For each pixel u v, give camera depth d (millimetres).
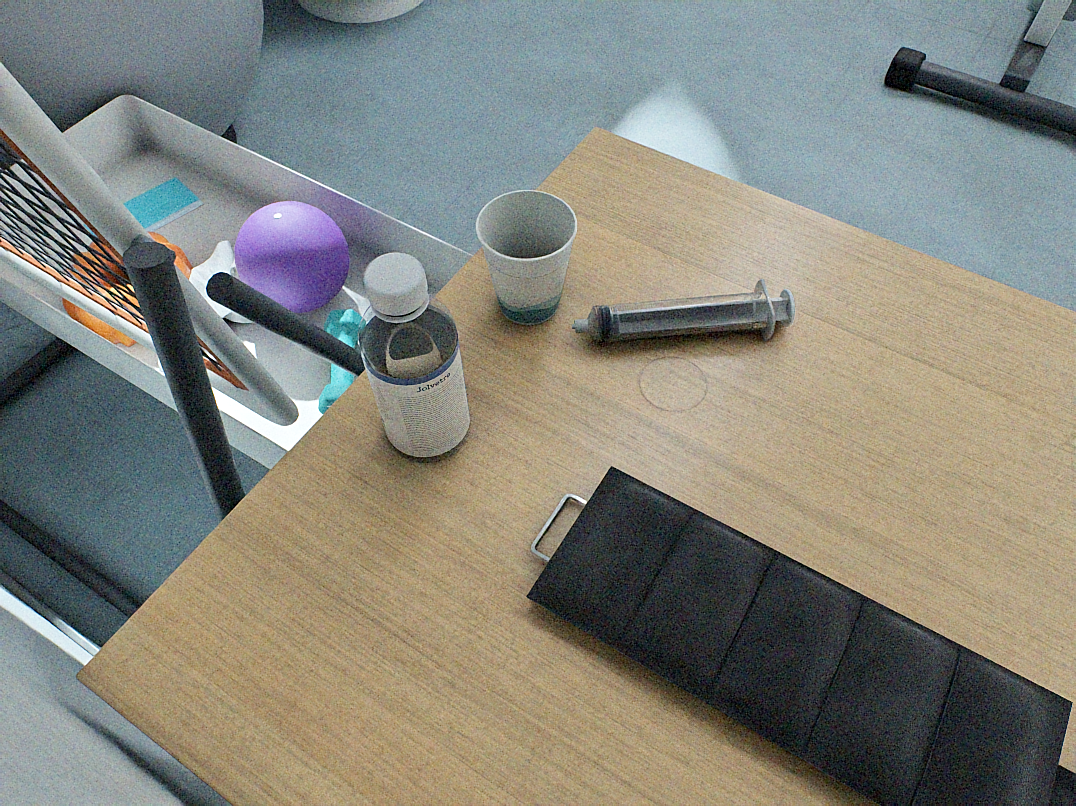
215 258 1269
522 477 557
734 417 584
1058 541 529
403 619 501
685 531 515
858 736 437
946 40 2142
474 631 496
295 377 1185
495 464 563
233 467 760
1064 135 1919
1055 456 565
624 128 1941
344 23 2199
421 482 555
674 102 1997
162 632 497
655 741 460
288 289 1152
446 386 501
